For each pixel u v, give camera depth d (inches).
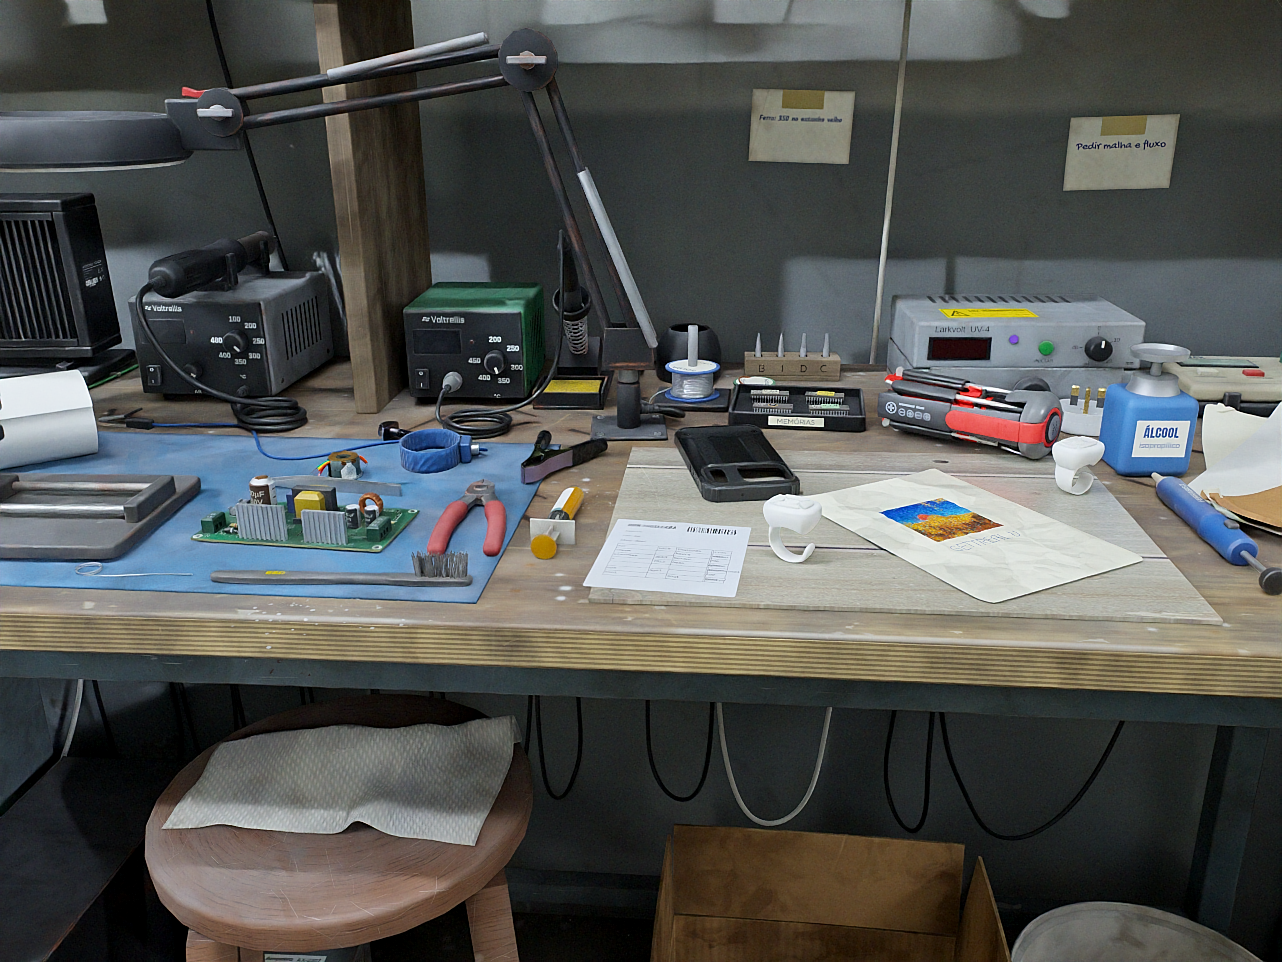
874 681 27.31
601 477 35.50
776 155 48.38
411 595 27.39
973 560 28.91
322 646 26.65
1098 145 47.19
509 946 33.38
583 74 48.07
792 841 51.50
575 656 26.17
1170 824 58.56
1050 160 47.71
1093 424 38.95
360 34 39.49
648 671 26.20
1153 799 58.13
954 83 46.97
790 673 25.84
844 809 59.98
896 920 51.94
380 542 30.17
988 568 28.44
